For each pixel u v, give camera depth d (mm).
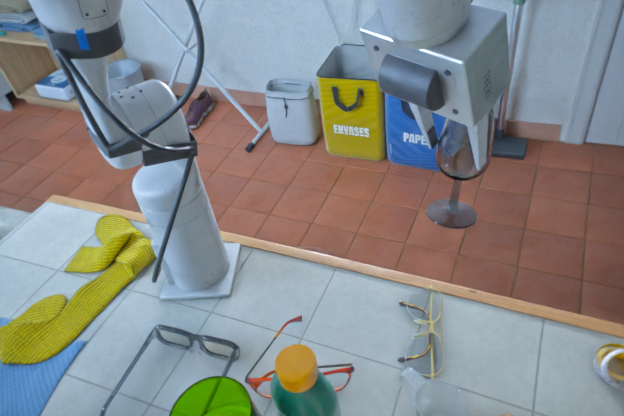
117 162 661
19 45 3200
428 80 482
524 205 2169
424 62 483
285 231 2220
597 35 2095
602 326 724
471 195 2249
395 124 2305
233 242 922
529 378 683
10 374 783
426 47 468
